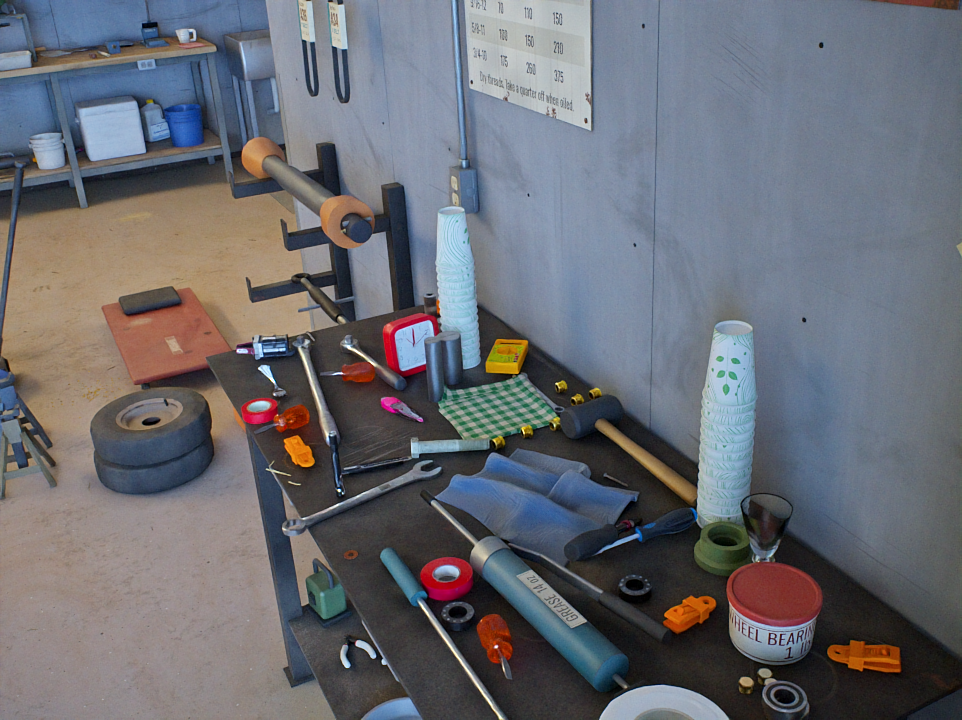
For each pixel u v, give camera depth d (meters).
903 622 1.365
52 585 2.995
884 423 1.341
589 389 2.012
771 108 1.389
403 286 2.852
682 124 1.576
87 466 3.600
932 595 1.338
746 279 1.527
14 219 3.957
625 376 1.921
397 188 2.732
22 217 6.400
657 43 1.584
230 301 4.937
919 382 1.270
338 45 2.668
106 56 6.306
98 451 3.398
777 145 1.396
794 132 1.361
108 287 5.199
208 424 3.505
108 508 3.350
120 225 6.139
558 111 1.896
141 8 6.818
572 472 1.678
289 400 2.036
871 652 1.289
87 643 2.756
